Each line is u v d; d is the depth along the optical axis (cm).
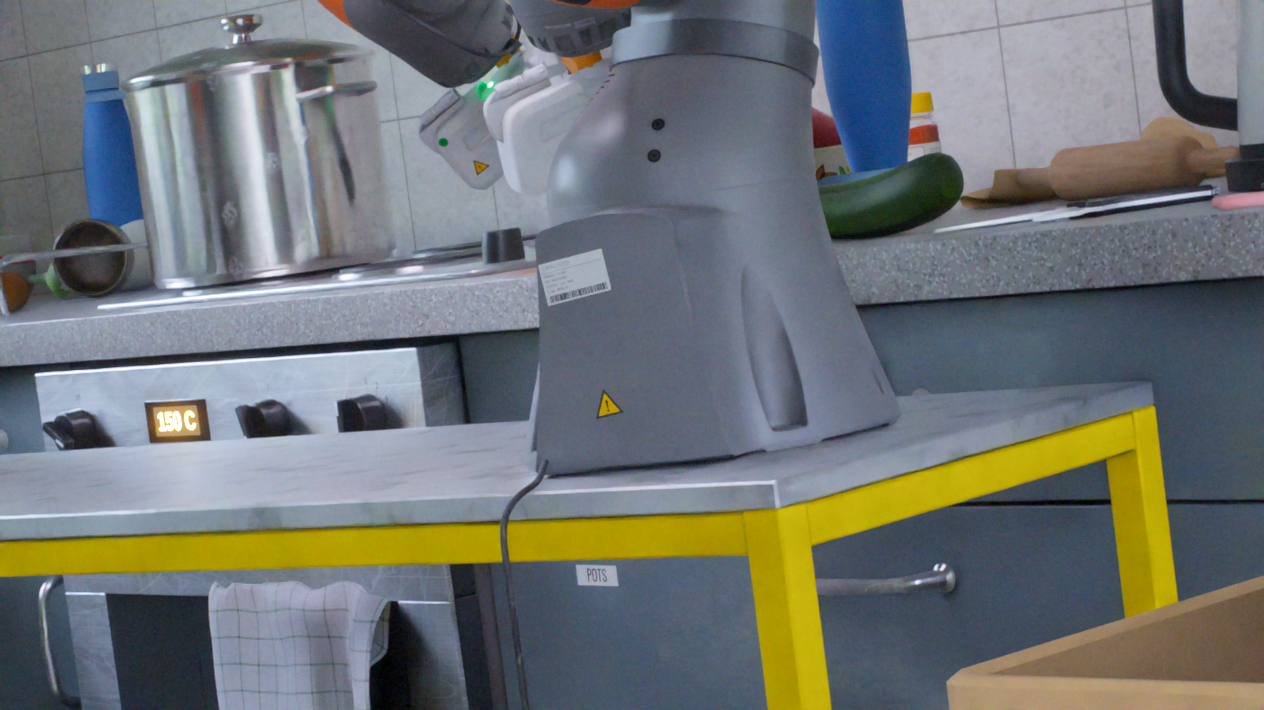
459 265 294.9
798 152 207.6
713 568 255.3
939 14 307.9
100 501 228.9
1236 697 33.0
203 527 214.4
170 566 217.1
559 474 204.5
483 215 361.8
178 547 216.4
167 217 312.0
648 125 204.7
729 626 254.8
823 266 207.5
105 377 308.1
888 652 242.3
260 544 211.4
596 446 201.0
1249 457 215.1
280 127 308.4
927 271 228.6
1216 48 284.6
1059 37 297.5
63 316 321.6
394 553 204.0
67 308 348.8
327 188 310.4
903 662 241.3
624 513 191.6
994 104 304.4
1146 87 290.9
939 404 217.7
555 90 261.3
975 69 305.5
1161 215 218.7
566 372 201.2
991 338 230.5
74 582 317.2
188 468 247.3
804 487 186.3
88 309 334.4
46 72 423.5
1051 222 229.9
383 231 316.2
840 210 245.2
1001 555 232.6
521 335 268.7
